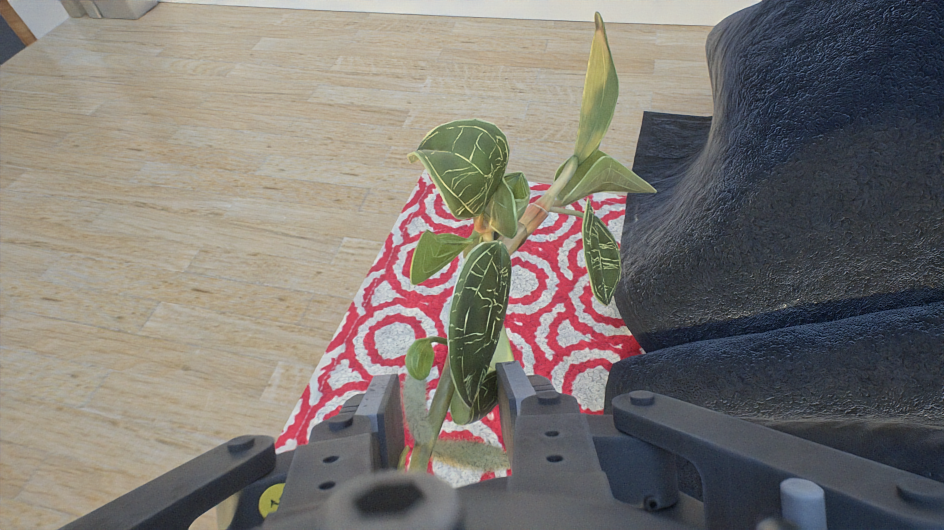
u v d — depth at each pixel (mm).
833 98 210
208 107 438
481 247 141
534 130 386
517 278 299
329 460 86
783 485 75
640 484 107
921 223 195
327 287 312
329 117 416
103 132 428
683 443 95
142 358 292
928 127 192
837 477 76
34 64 505
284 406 267
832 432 217
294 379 276
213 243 341
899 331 199
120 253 343
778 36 243
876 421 203
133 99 455
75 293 325
